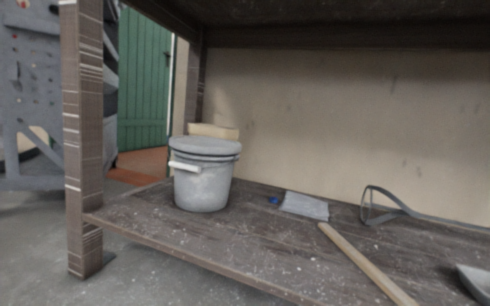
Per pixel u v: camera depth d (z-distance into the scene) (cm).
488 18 59.9
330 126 86.1
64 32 47.7
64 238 73.9
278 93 91.4
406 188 79.9
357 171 84.9
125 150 203.5
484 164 71.4
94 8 48.7
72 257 57.6
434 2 55.6
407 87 75.8
